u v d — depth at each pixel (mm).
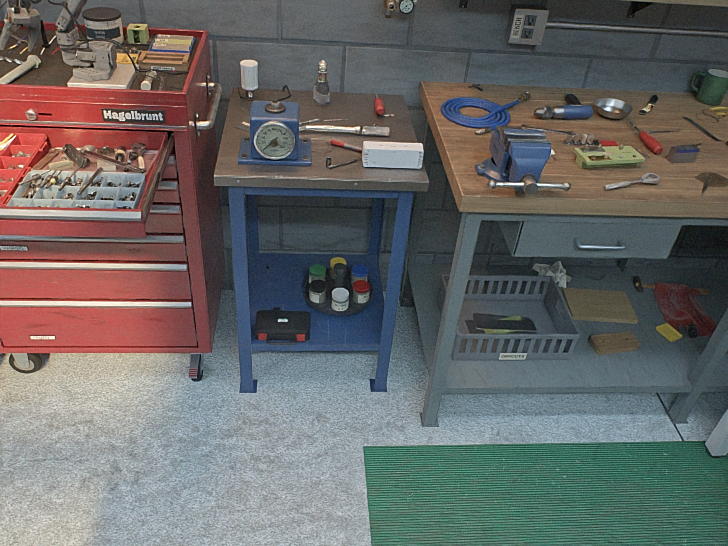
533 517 1882
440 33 2004
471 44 2033
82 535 1743
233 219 1743
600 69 2118
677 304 2429
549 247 1708
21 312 1937
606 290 2440
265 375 2239
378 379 2187
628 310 2357
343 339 2094
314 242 2464
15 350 2026
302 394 2185
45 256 1818
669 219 1671
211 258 2057
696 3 1802
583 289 2434
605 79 2141
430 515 1862
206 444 2000
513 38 1975
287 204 2350
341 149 1781
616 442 2120
